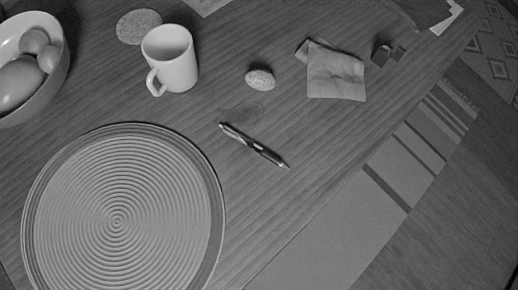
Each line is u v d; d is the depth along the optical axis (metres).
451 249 1.115
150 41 0.412
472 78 1.495
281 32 0.534
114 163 0.407
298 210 0.406
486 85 1.486
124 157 0.411
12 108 0.392
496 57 1.584
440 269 1.081
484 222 1.169
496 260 1.101
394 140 1.294
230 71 0.491
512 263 1.095
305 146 0.445
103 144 0.415
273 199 0.409
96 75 0.471
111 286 0.341
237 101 0.469
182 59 0.390
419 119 1.350
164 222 0.380
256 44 0.518
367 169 1.229
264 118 0.460
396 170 1.236
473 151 1.308
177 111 0.454
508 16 1.796
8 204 0.375
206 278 0.355
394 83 0.507
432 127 1.338
